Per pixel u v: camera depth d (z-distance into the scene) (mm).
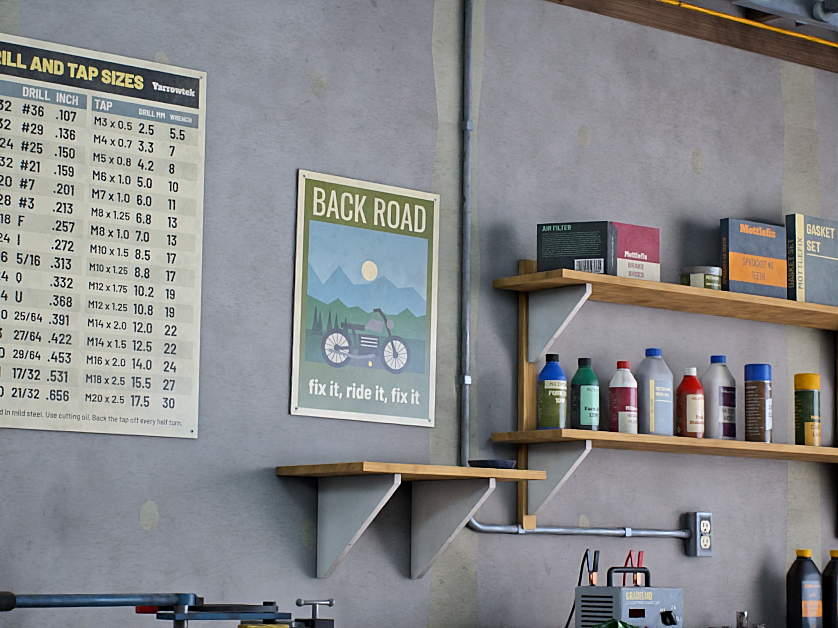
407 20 4650
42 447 3960
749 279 5132
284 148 4396
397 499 4505
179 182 4209
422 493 4495
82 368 4025
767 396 4978
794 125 5482
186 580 4140
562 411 4630
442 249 4653
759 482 5264
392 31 4618
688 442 4726
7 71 3979
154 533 4102
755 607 5211
